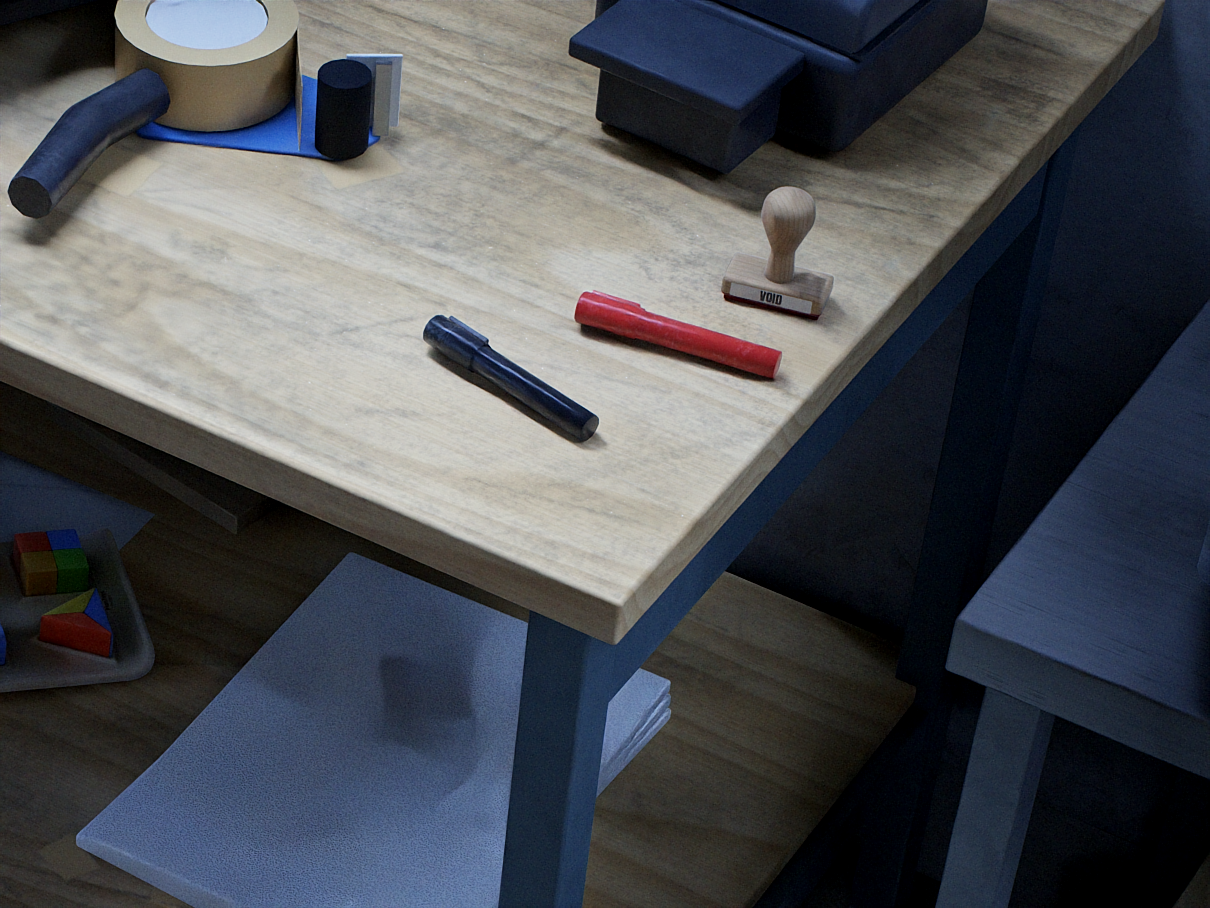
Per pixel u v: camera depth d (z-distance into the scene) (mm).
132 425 2086
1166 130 2476
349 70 2218
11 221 2190
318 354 2104
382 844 2621
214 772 2670
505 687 2746
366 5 2375
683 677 2814
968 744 2915
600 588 1962
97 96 2211
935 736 2847
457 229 2197
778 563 2913
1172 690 1976
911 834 2916
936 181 2249
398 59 2233
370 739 2700
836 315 2146
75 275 2153
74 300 2135
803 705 2795
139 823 2630
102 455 2990
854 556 2863
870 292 2163
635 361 2108
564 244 2189
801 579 2909
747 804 2714
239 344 2109
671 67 2201
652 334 2106
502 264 2173
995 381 2596
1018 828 2129
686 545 2008
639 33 2227
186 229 2189
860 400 2308
